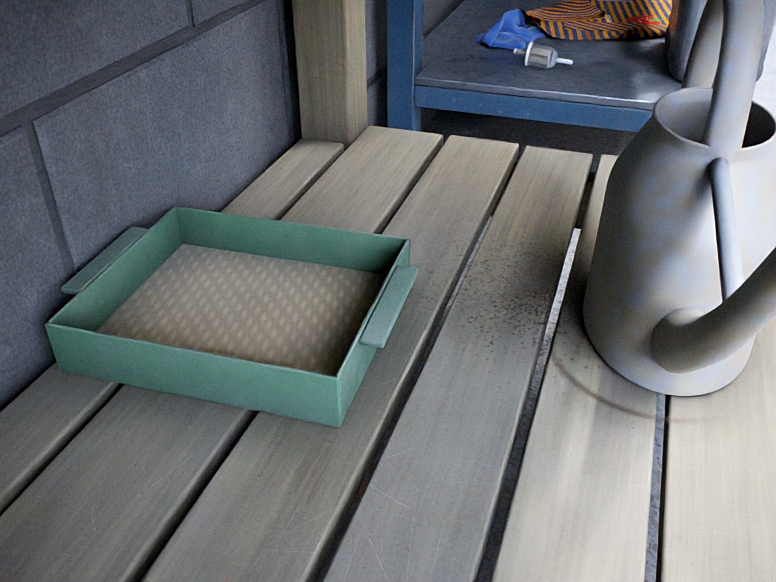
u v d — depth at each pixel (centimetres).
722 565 41.7
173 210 67.3
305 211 76.2
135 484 46.8
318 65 86.4
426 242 70.9
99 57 59.0
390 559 42.1
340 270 65.6
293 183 81.5
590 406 52.3
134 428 50.8
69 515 44.8
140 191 67.0
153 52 66.1
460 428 50.6
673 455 48.5
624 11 147.1
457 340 58.5
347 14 82.8
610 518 44.4
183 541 43.2
